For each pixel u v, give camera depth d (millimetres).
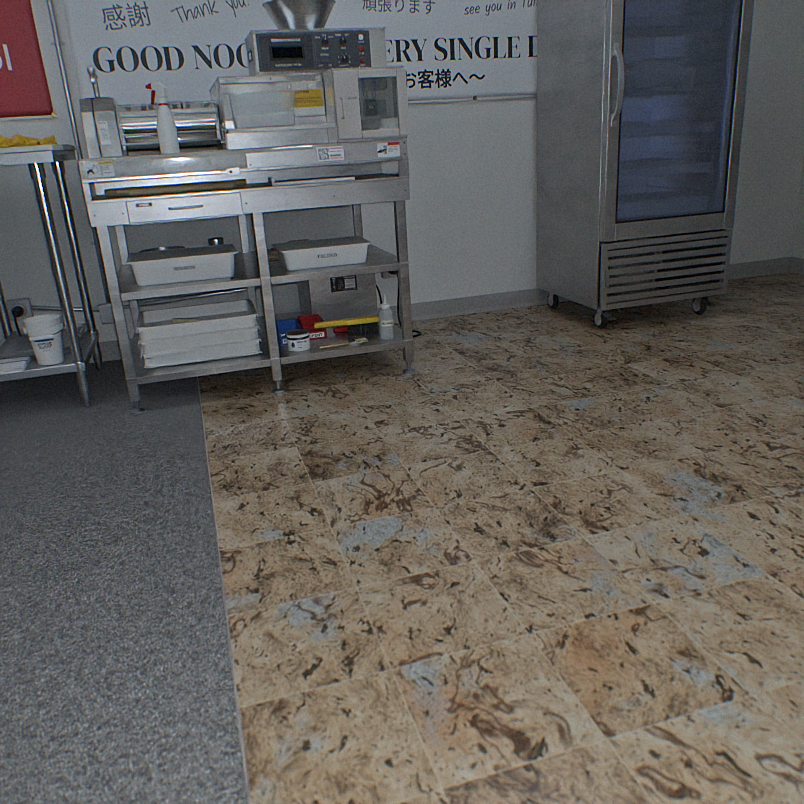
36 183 2814
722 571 1729
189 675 1498
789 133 4587
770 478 2154
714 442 2414
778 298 4225
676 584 1691
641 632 1540
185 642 1599
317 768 1257
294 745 1308
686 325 3795
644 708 1341
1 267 3555
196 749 1313
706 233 3709
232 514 2143
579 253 3787
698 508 2014
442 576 1779
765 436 2435
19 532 2117
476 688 1414
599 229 3581
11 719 1411
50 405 3187
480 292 4317
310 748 1299
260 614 1679
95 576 1872
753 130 4507
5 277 3573
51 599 1786
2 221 3496
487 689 1410
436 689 1418
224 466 2468
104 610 1730
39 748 1337
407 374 3298
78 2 3304
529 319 4110
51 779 1269
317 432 2706
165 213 2792
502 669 1460
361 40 2981
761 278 4763
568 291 3958
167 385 3357
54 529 2121
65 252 3615
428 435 2616
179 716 1392
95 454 2635
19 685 1501
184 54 3488
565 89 3677
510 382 3109
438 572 1796
